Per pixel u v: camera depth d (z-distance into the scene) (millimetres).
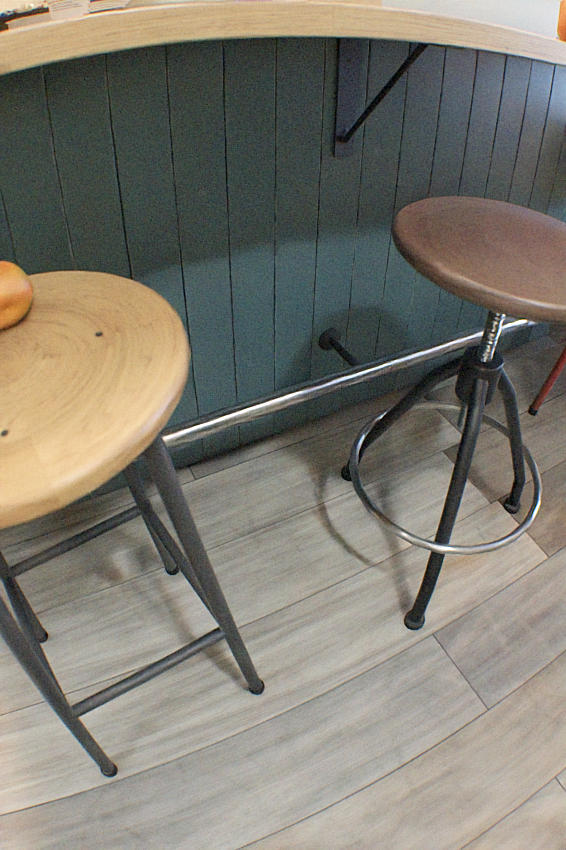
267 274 987
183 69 666
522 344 1582
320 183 908
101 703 599
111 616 941
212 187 821
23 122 609
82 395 389
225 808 697
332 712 821
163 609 957
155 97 678
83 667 862
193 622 941
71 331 451
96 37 363
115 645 899
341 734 792
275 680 864
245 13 404
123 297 487
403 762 752
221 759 758
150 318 460
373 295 1149
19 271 431
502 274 574
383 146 909
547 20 591
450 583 1000
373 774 739
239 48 678
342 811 695
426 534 1084
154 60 637
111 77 627
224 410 979
